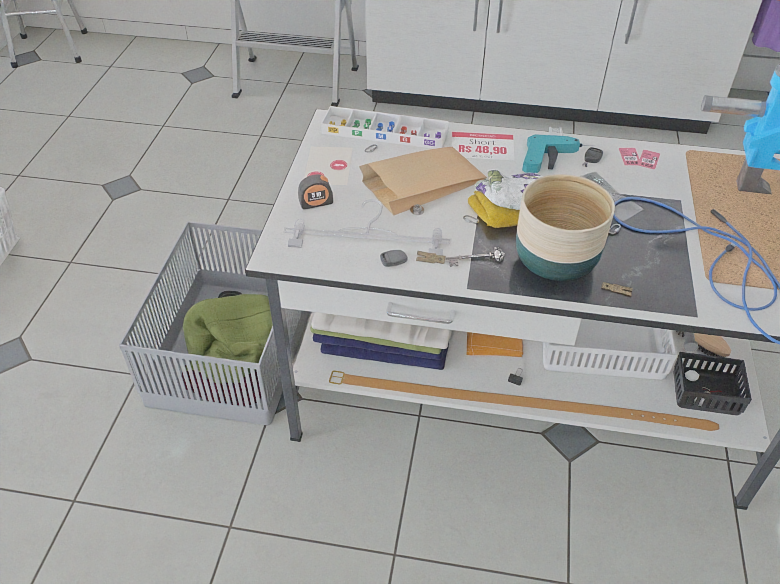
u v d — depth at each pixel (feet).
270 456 6.479
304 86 10.633
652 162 5.856
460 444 6.563
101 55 11.234
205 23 11.307
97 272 8.039
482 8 8.967
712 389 6.141
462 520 6.070
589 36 8.981
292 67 10.994
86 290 7.854
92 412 6.794
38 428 6.675
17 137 9.766
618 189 5.628
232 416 6.676
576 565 5.812
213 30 11.343
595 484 6.295
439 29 9.243
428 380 6.215
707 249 5.155
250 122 10.007
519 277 4.975
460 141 6.050
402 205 5.453
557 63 9.287
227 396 6.470
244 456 6.479
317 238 5.248
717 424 5.907
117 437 6.610
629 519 6.077
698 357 6.120
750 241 5.211
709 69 9.011
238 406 6.548
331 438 6.605
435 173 5.614
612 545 5.925
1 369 7.132
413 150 5.969
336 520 6.069
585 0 8.693
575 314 4.790
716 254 5.120
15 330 7.472
